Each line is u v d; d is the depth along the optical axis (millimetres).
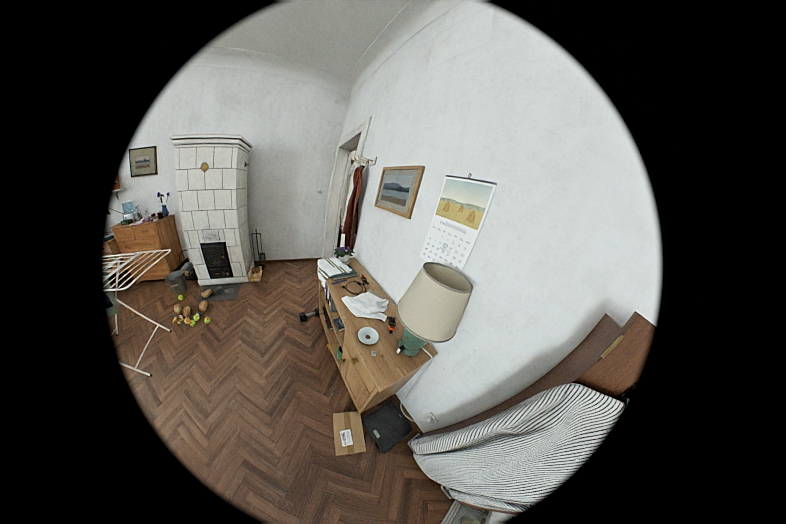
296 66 856
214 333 862
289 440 498
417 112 622
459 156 492
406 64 584
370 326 703
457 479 268
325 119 1576
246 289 1511
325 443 558
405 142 741
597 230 159
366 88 1107
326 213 2367
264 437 447
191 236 938
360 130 1203
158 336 457
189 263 1220
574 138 147
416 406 775
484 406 412
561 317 247
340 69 1018
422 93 558
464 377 518
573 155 168
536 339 304
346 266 1136
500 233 412
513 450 156
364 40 584
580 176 170
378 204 1008
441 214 604
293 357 1055
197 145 598
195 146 589
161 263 788
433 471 378
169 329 580
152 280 747
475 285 503
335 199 2245
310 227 2381
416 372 740
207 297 1119
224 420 397
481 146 405
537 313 312
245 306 1296
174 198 845
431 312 406
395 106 765
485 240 461
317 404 784
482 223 457
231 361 762
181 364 471
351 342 654
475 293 504
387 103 834
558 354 236
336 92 1385
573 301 221
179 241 1083
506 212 385
